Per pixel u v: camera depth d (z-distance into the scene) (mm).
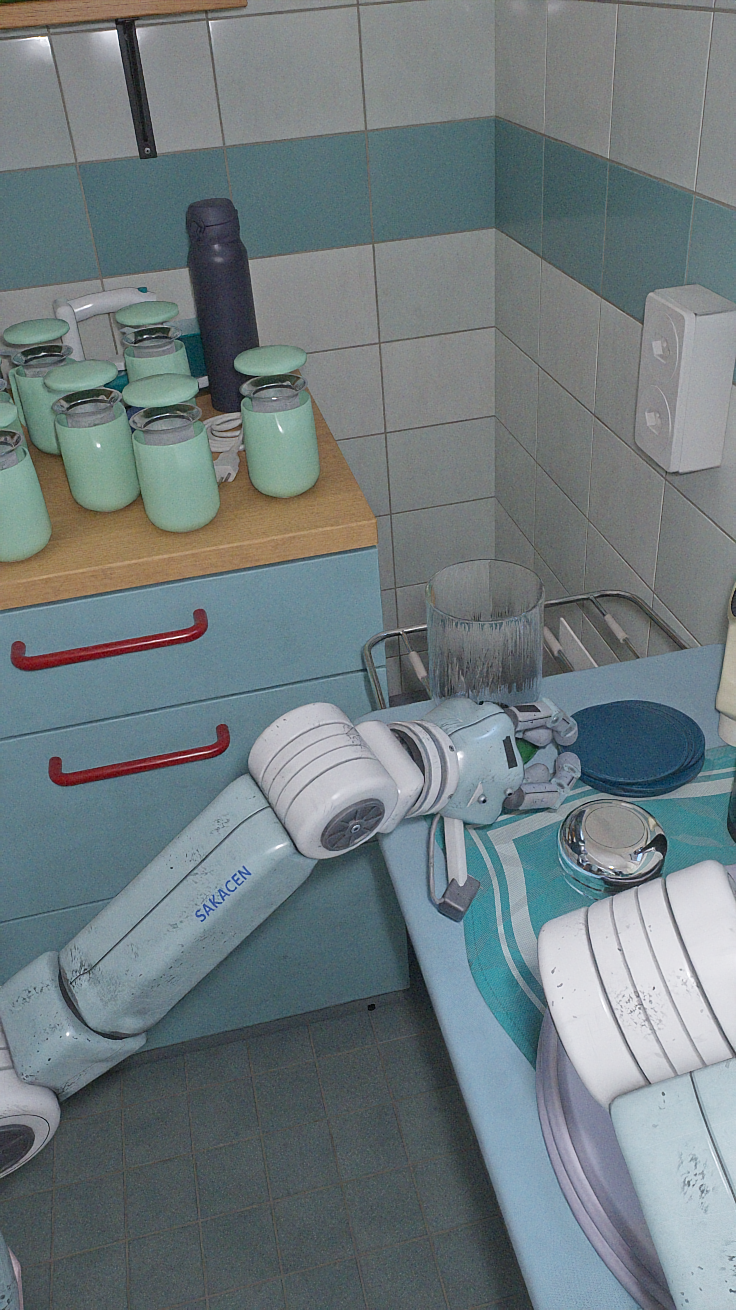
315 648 1172
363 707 1235
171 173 1416
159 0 1104
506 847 750
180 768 1222
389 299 1580
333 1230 1391
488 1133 576
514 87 1379
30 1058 589
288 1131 1512
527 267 1454
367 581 1139
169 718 1179
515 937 684
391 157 1469
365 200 1493
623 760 785
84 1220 1425
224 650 1146
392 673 1976
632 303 1158
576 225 1266
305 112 1412
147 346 1258
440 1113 1518
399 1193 1426
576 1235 527
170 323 1442
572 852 699
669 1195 300
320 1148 1487
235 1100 1558
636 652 965
